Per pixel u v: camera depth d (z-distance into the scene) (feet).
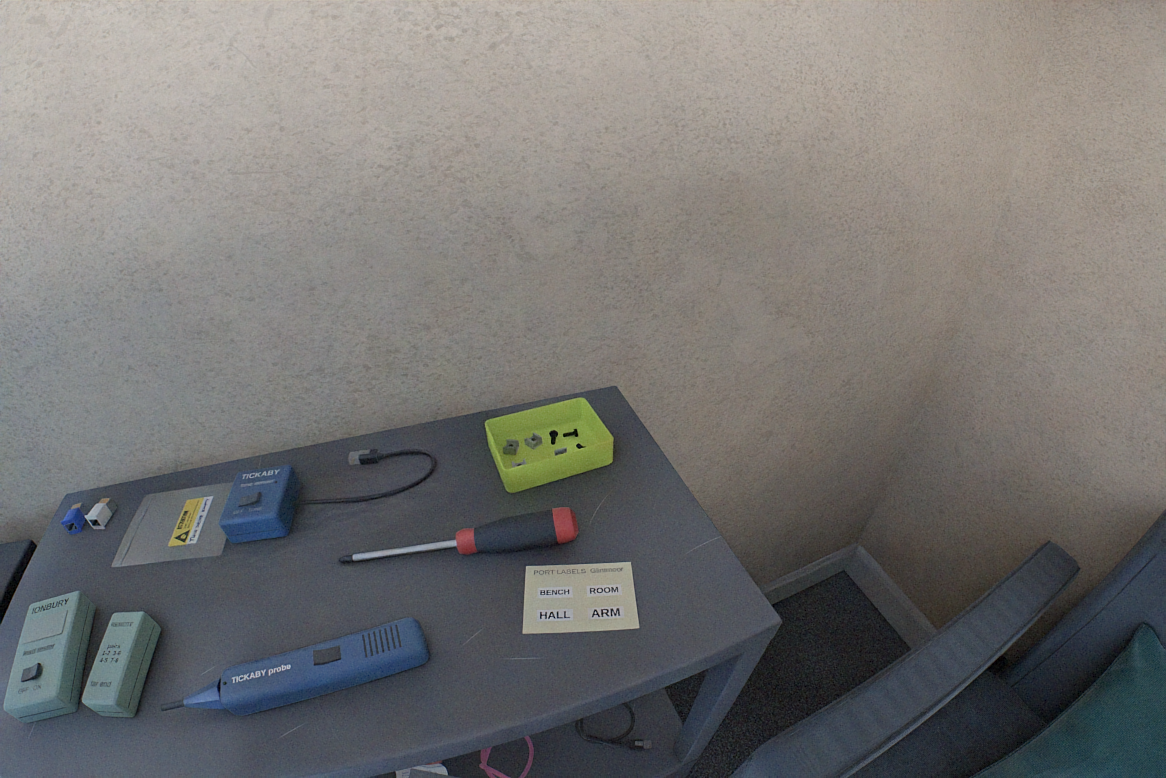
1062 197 2.134
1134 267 1.841
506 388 1.853
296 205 1.202
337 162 1.191
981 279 2.777
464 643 1.015
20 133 0.689
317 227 1.263
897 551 3.872
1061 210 2.162
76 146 0.803
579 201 1.560
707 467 2.646
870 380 2.860
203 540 1.135
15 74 0.604
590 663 1.001
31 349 0.968
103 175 0.884
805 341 2.402
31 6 0.540
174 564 1.052
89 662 0.747
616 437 1.674
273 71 0.982
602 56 1.317
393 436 1.608
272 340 1.374
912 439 3.579
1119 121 1.698
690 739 1.649
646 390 2.149
